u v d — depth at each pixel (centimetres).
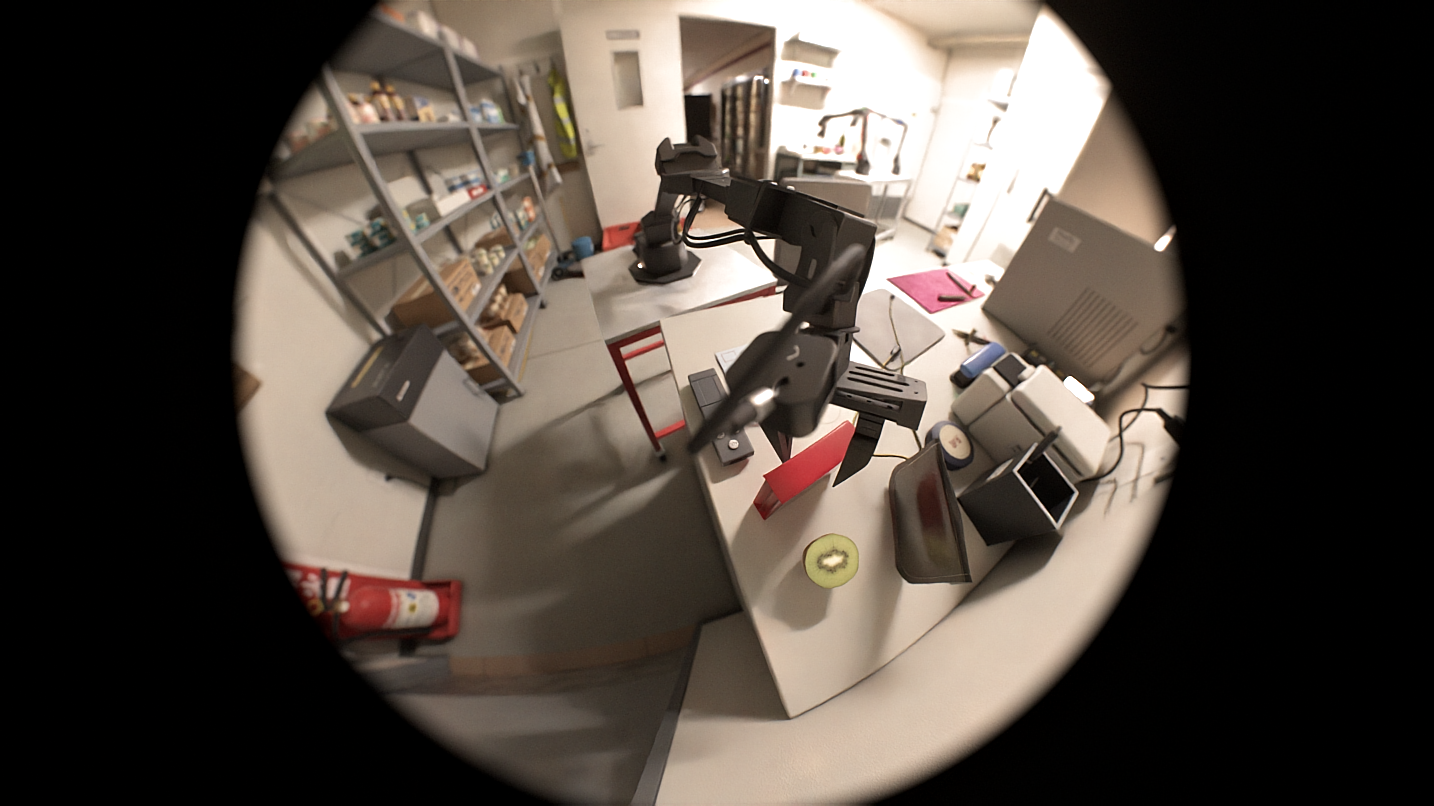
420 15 49.1
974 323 50.2
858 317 50.9
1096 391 32.3
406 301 75.7
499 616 55.7
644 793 7.1
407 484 69.2
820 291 7.0
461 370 93.8
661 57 148.6
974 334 43.3
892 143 241.6
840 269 7.3
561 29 109.2
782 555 23.6
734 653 31.4
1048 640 6.7
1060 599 8.5
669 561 74.8
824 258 15.6
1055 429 17.1
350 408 47.3
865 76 192.3
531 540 76.0
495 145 156.7
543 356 145.2
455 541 70.6
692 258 74.6
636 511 86.9
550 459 100.2
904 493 23.5
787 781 6.7
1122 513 9.2
